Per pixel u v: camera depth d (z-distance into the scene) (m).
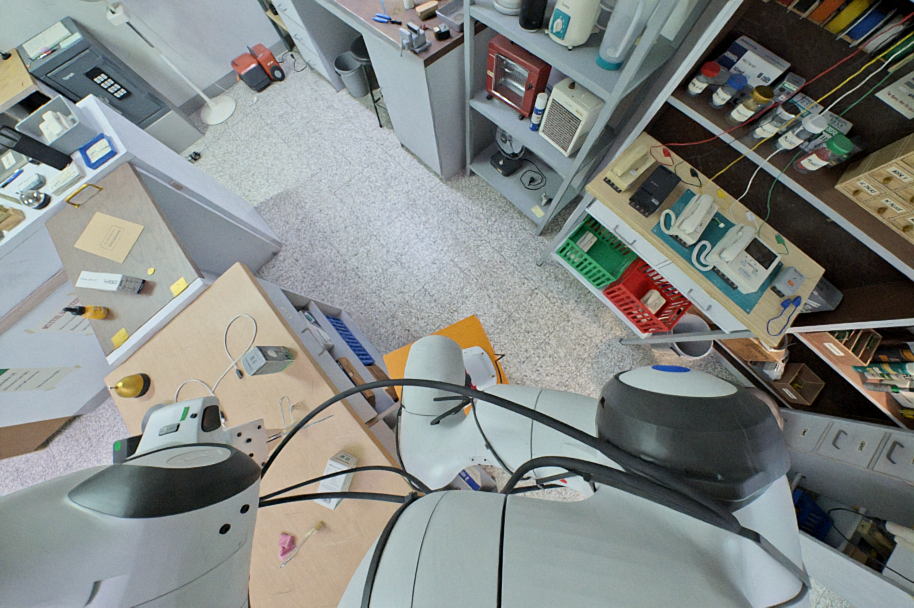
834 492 1.144
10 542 0.110
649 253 0.904
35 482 1.454
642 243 0.897
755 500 0.101
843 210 0.680
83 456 1.486
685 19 0.772
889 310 0.761
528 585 0.082
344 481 0.602
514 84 1.198
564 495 1.388
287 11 1.658
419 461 0.329
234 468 0.175
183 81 1.969
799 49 0.643
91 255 0.817
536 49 0.831
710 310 0.863
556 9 0.743
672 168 0.879
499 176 1.728
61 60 1.331
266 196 1.901
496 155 1.713
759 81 0.700
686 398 0.127
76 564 0.114
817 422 1.172
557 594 0.079
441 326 1.631
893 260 0.651
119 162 0.904
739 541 0.098
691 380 0.139
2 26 1.279
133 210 0.855
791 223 0.930
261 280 0.892
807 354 1.230
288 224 1.835
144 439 0.227
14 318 0.962
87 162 0.880
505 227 1.778
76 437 1.515
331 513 0.638
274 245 1.717
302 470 0.664
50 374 1.218
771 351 1.205
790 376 1.261
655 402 0.134
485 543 0.097
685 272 0.807
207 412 0.249
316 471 0.663
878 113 0.616
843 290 0.939
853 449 1.000
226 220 1.345
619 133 1.178
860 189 0.660
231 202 1.509
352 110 2.079
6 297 0.914
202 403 0.248
